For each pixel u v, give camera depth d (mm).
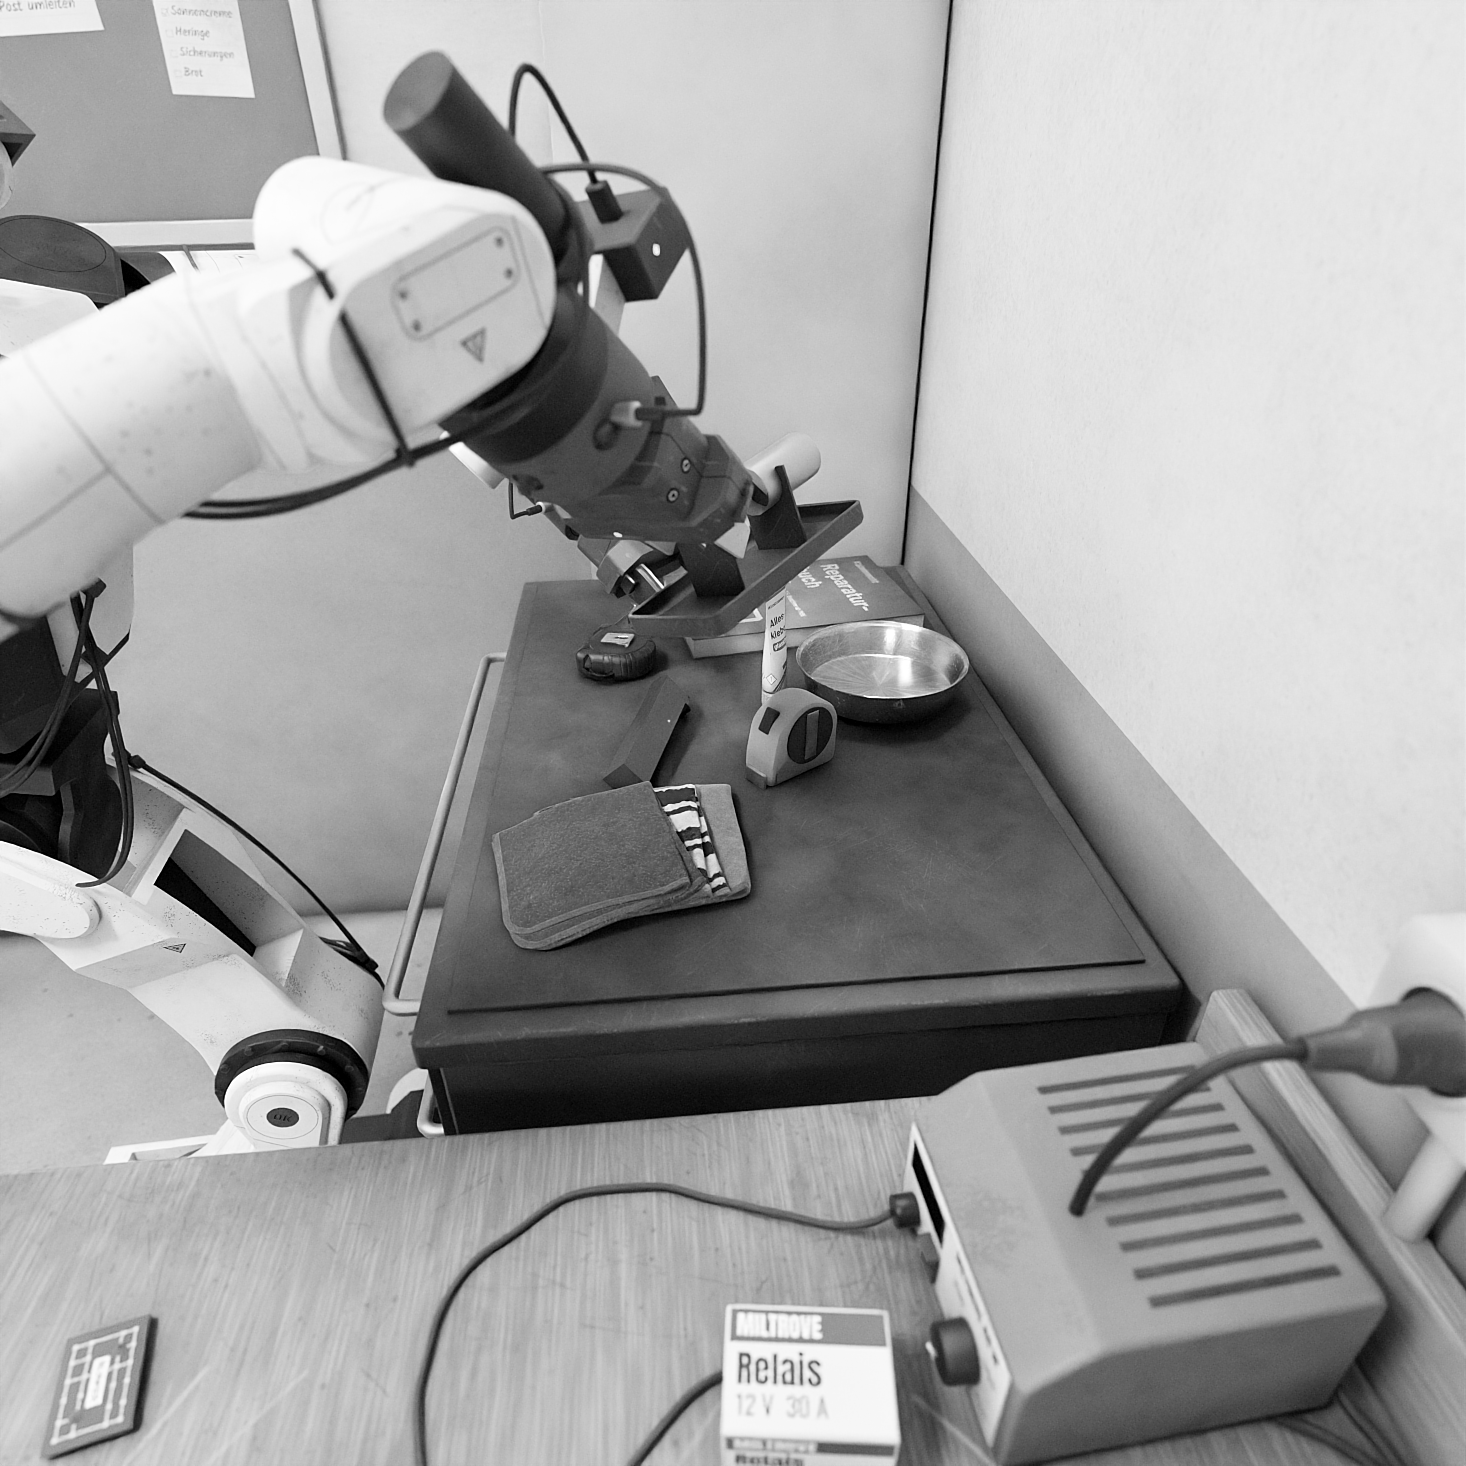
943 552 1064
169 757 1809
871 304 1063
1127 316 634
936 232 1024
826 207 1010
